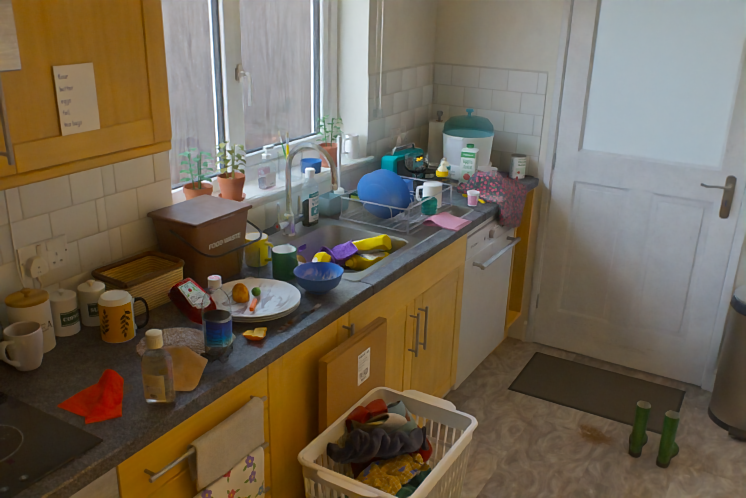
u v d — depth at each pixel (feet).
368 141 10.765
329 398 6.811
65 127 5.085
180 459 5.297
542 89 11.302
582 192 11.503
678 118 10.488
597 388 11.364
